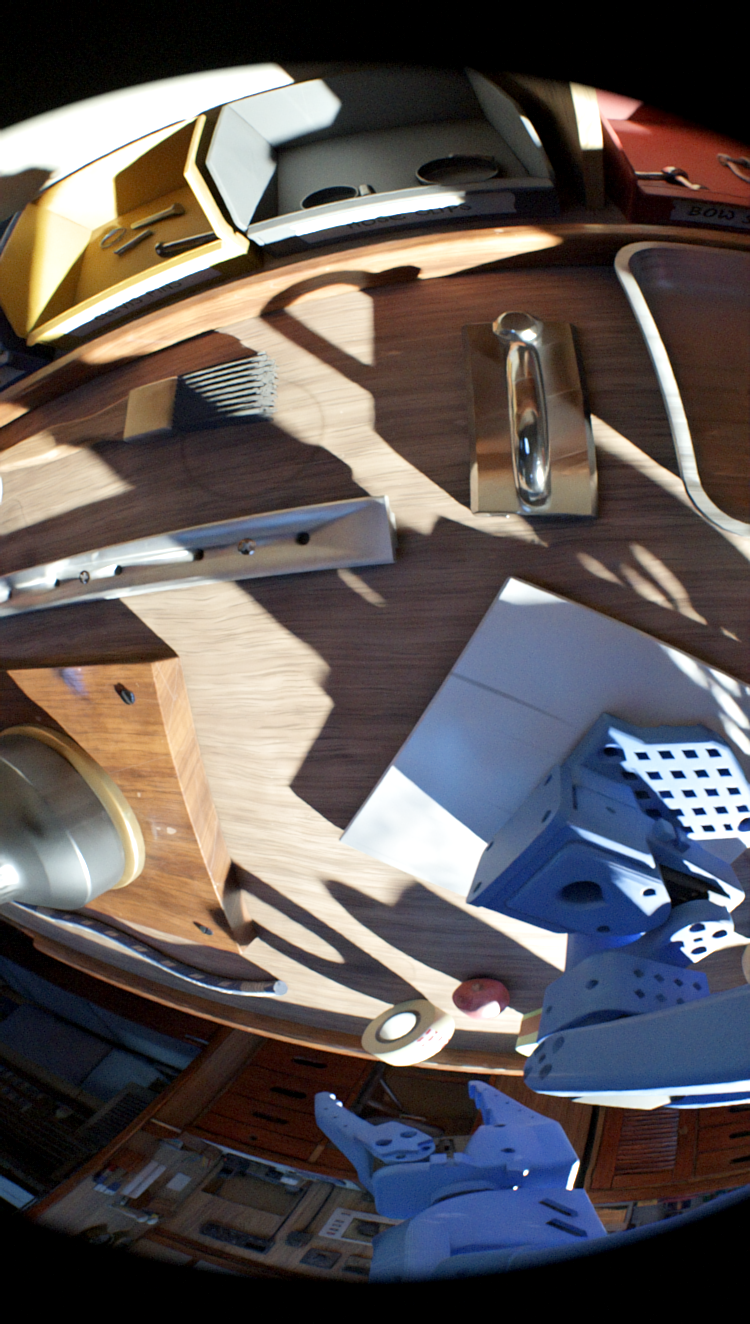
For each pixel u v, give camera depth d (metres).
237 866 0.269
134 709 0.234
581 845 0.121
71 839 0.217
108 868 0.238
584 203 0.113
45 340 0.205
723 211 0.080
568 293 0.142
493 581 0.189
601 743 0.164
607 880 0.119
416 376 0.176
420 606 0.201
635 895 0.117
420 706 0.211
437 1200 0.060
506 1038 0.246
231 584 0.225
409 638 0.205
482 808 0.203
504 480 0.165
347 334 0.178
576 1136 0.757
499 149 0.107
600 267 0.132
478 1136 0.091
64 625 0.268
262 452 0.205
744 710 0.159
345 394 0.187
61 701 0.253
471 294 0.156
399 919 0.243
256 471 0.208
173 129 0.090
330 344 0.182
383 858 0.224
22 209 0.146
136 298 0.186
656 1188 0.392
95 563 0.237
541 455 0.133
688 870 0.123
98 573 0.238
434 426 0.180
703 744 0.151
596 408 0.157
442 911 0.233
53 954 0.382
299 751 0.235
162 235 0.182
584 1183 0.522
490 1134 0.091
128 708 0.235
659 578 0.168
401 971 0.254
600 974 0.110
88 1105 1.088
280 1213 0.673
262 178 0.136
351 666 0.216
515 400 0.126
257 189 0.136
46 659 0.281
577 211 0.120
